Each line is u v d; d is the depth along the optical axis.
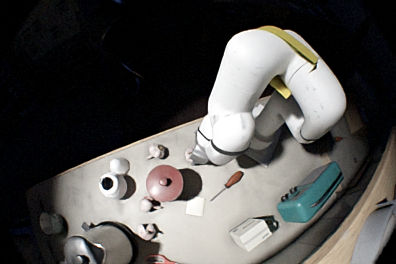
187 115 1.690
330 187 0.393
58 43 1.270
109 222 0.464
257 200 0.553
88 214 0.480
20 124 1.355
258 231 0.404
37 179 1.258
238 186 0.568
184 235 0.493
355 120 0.669
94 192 0.514
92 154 1.454
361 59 1.770
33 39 0.920
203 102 1.764
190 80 1.868
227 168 0.590
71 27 1.217
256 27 1.961
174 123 1.645
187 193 0.547
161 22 2.358
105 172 0.546
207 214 0.525
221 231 0.506
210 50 2.111
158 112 1.679
